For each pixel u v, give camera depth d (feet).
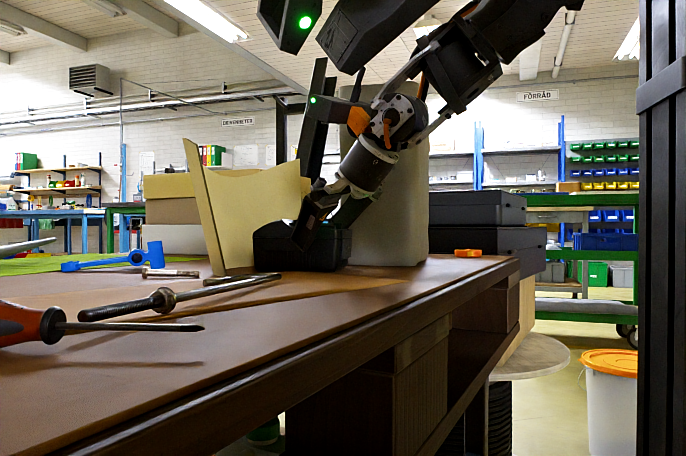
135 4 22.381
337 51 0.703
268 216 2.408
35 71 28.817
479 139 18.869
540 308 9.109
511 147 19.870
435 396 1.427
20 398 0.543
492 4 1.568
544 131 19.441
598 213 18.516
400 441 1.167
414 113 1.757
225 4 13.520
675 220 0.818
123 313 0.920
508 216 3.860
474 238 3.386
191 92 25.080
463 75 1.674
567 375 7.360
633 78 18.358
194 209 3.216
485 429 2.934
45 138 28.592
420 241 2.491
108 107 26.948
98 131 27.210
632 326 9.811
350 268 2.191
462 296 1.703
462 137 20.523
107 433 0.483
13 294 1.363
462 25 1.660
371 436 1.164
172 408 0.550
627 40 15.333
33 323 0.726
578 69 18.994
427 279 1.745
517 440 5.140
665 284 0.855
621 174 18.061
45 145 28.598
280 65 18.742
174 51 25.411
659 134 0.880
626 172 17.975
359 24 0.676
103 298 1.279
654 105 0.897
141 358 0.710
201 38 24.840
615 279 17.673
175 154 25.458
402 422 1.178
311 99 1.797
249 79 23.925
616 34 15.605
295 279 1.732
